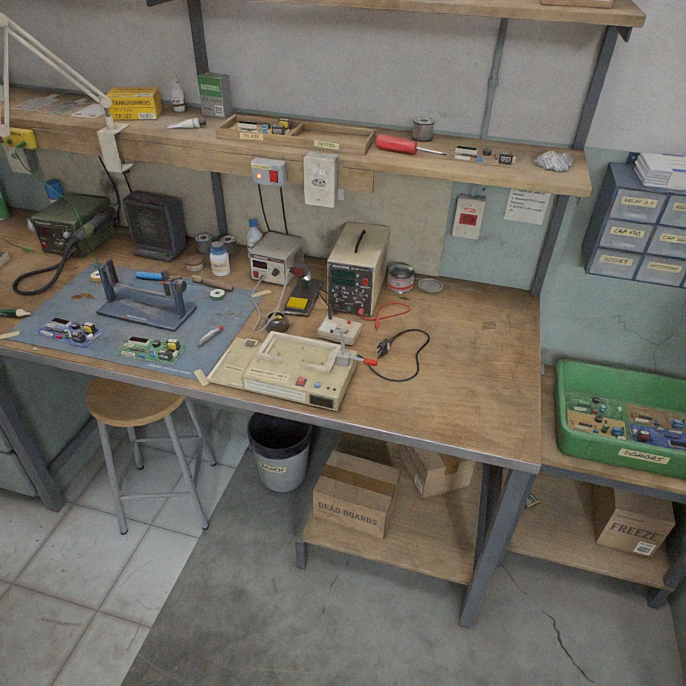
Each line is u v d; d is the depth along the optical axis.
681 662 1.649
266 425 2.103
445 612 1.753
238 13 1.400
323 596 1.784
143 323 1.472
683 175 1.227
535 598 1.795
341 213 1.658
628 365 1.730
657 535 1.690
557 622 1.737
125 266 1.710
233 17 1.409
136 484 2.105
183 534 1.945
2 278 1.642
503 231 1.568
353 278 1.462
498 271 1.650
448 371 1.363
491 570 1.487
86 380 2.080
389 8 1.077
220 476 2.143
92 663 1.614
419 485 1.860
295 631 1.697
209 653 1.642
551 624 1.732
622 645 1.687
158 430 2.318
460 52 1.320
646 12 1.179
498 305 1.591
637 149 1.347
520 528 1.839
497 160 1.276
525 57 1.290
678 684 1.606
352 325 1.451
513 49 1.287
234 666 1.616
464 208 1.513
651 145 1.333
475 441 1.189
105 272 1.485
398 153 1.304
